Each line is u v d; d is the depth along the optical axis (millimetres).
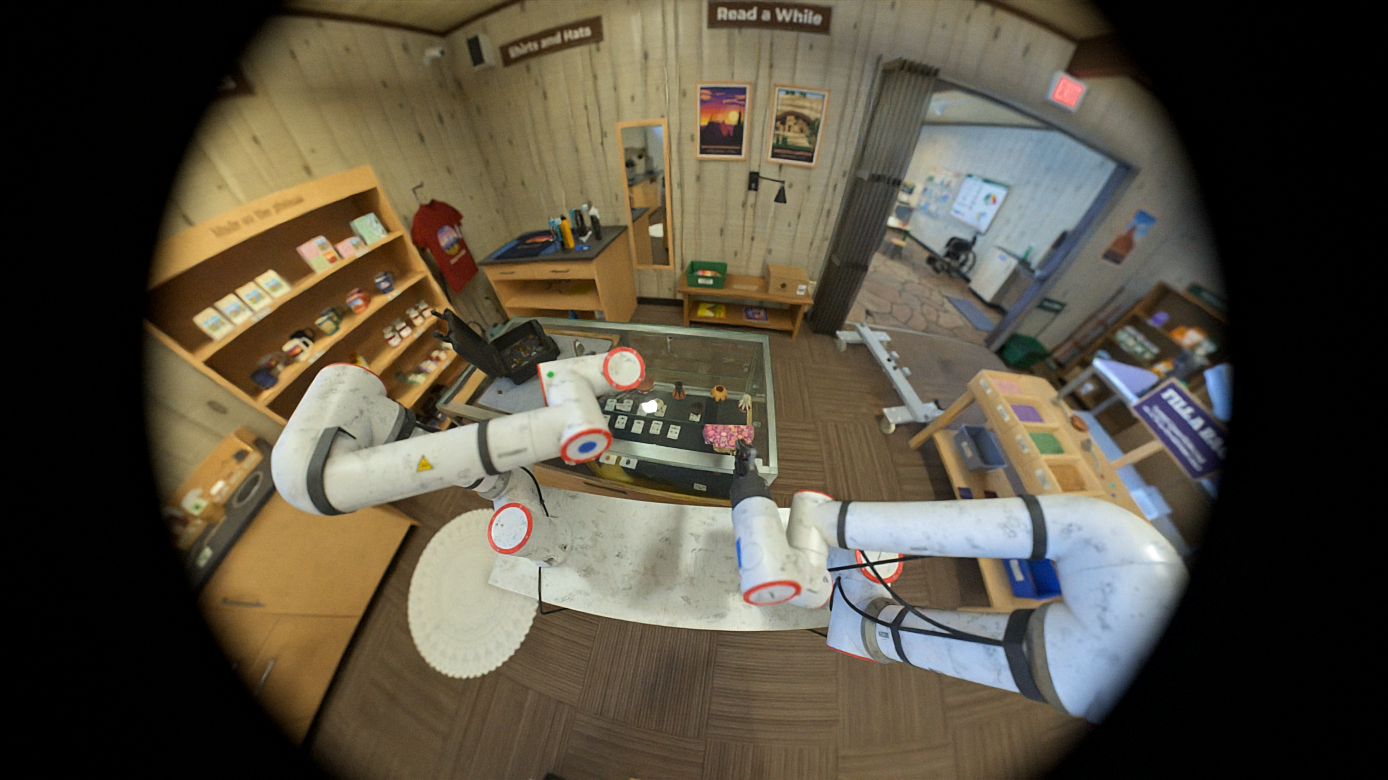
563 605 508
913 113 1024
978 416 1683
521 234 2263
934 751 458
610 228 2133
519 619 936
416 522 1162
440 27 957
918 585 974
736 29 1054
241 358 547
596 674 806
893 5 765
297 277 755
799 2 883
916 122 1053
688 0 959
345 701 470
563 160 1801
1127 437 1070
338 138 761
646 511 691
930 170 4249
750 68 1213
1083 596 100
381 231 1010
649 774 535
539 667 799
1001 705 492
